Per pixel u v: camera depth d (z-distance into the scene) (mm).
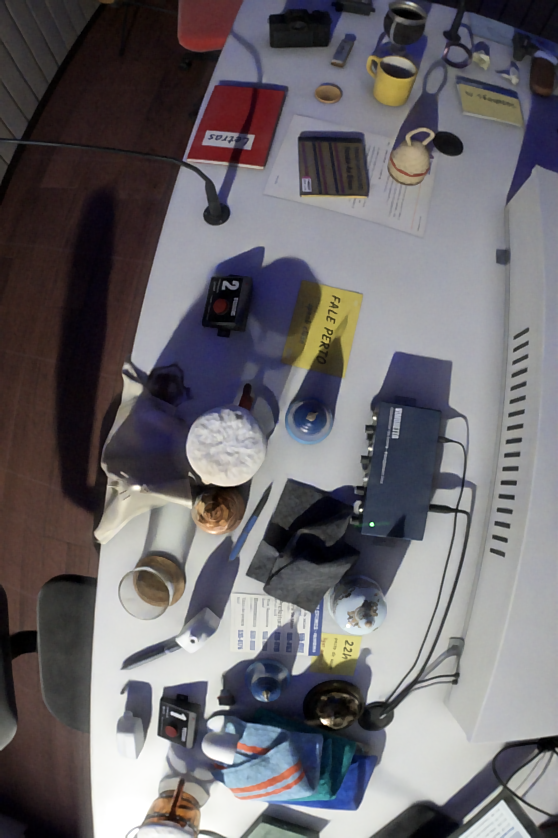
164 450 789
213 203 795
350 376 824
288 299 837
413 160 791
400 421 767
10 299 1616
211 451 664
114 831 717
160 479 710
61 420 1571
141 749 723
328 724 712
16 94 1464
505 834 535
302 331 831
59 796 1402
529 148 884
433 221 857
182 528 795
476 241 855
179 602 781
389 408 769
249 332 830
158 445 794
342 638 777
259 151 856
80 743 1440
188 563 789
